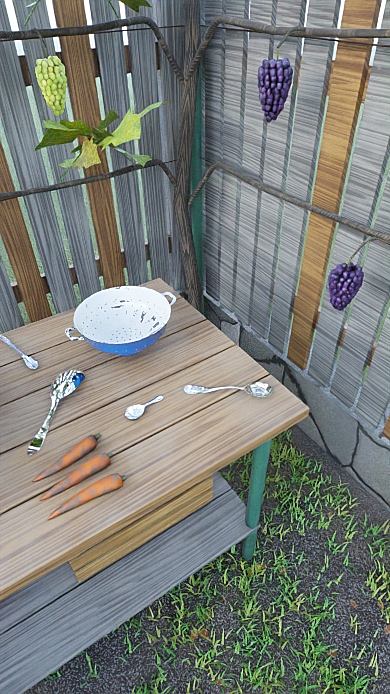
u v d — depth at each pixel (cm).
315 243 136.7
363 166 112.2
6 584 68.2
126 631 128.4
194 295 190.1
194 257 179.6
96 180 144.7
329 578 138.5
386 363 130.7
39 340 114.0
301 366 167.4
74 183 141.2
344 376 148.8
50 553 71.8
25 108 134.8
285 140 131.1
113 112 133.2
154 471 83.2
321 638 126.1
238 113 143.9
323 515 154.6
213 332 115.1
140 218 178.8
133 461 85.0
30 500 79.1
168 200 183.2
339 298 110.9
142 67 147.3
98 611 112.8
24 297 169.2
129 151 160.7
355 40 101.5
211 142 162.0
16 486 81.4
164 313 111.1
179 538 127.0
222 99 149.2
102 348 100.5
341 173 118.7
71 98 140.4
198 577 138.3
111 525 75.3
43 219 156.7
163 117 162.3
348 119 110.7
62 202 157.2
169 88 156.2
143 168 167.5
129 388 100.1
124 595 115.6
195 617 130.9
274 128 133.0
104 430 91.0
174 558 122.7
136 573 119.8
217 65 143.7
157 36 129.7
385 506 156.2
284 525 152.1
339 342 146.8
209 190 174.9
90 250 174.0
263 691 115.7
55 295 176.3
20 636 108.9
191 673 120.4
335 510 155.9
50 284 172.4
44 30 115.0
